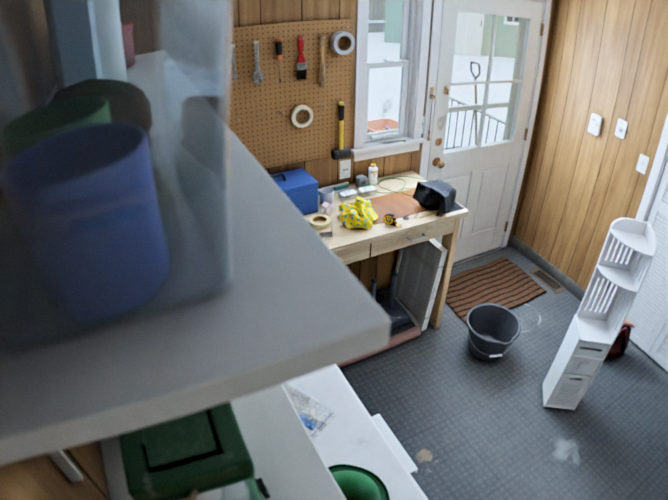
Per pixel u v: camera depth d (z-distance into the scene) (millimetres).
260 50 1972
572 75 2696
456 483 2027
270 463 453
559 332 2889
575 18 2495
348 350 224
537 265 3516
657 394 2371
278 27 1947
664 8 1928
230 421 312
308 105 2241
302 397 1480
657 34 2015
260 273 256
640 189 2459
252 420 498
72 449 344
